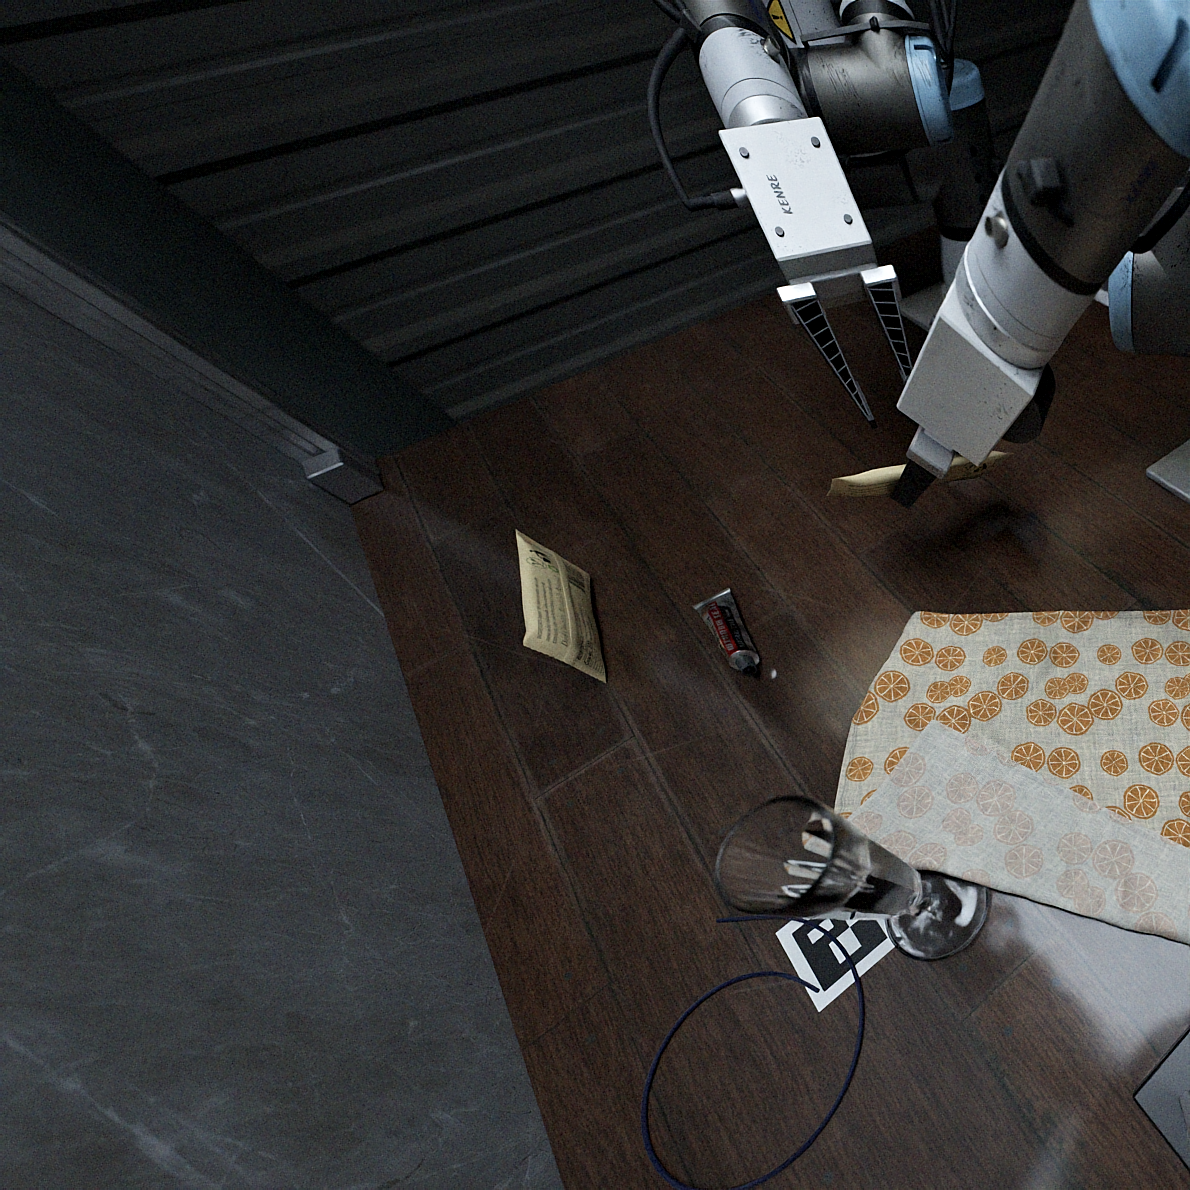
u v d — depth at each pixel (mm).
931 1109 307
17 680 261
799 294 401
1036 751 410
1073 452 578
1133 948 342
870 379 660
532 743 433
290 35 905
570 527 555
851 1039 325
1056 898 343
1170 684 433
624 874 379
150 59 846
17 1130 180
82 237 613
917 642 454
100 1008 212
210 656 346
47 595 297
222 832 285
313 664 405
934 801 393
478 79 1036
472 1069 302
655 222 1319
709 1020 333
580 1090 318
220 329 711
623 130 1200
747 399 651
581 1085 320
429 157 1061
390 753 405
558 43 1076
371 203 1049
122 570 340
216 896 265
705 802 403
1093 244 234
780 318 740
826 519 544
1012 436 360
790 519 546
